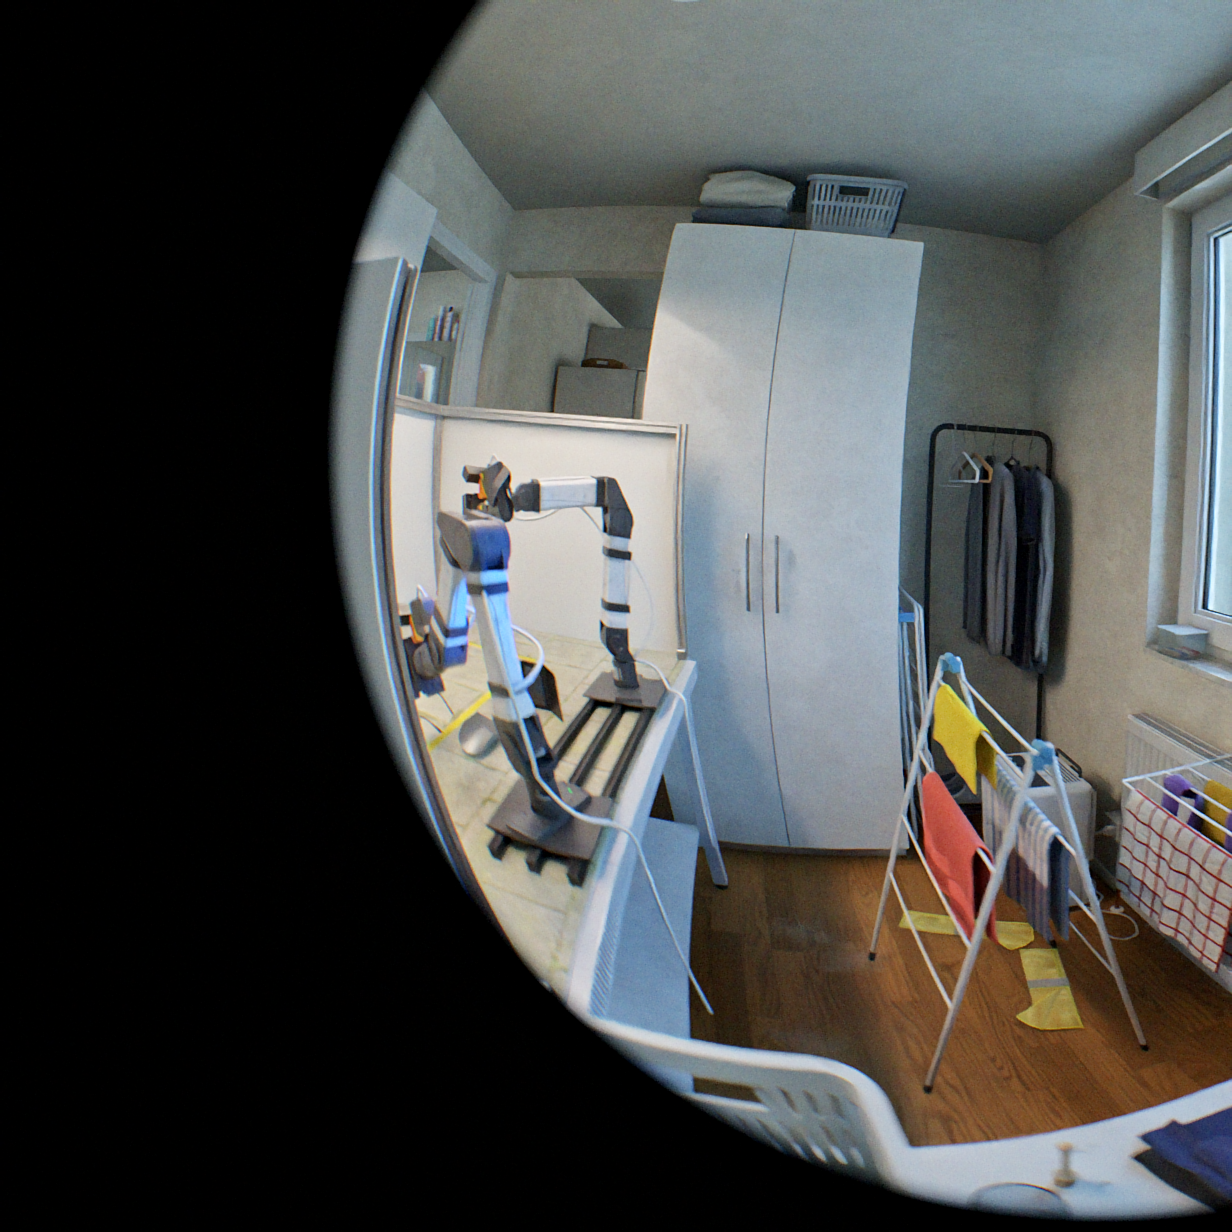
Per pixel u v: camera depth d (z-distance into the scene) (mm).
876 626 1946
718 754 1677
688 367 1711
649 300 3487
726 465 1763
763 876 1588
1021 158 2033
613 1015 474
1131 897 1168
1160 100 1639
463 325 1608
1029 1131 670
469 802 407
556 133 1314
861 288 1957
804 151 1879
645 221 2092
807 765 1809
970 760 1124
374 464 173
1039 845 1082
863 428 1955
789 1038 826
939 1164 219
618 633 1067
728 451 1767
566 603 1358
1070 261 2579
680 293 1694
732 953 1104
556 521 1361
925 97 1622
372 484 170
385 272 166
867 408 1961
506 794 471
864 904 1591
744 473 1788
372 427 169
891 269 1998
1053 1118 726
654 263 2123
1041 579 2276
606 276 2089
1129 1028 1109
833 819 1825
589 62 1032
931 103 1658
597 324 3448
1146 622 1883
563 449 1381
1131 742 1703
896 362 2003
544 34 806
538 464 1336
